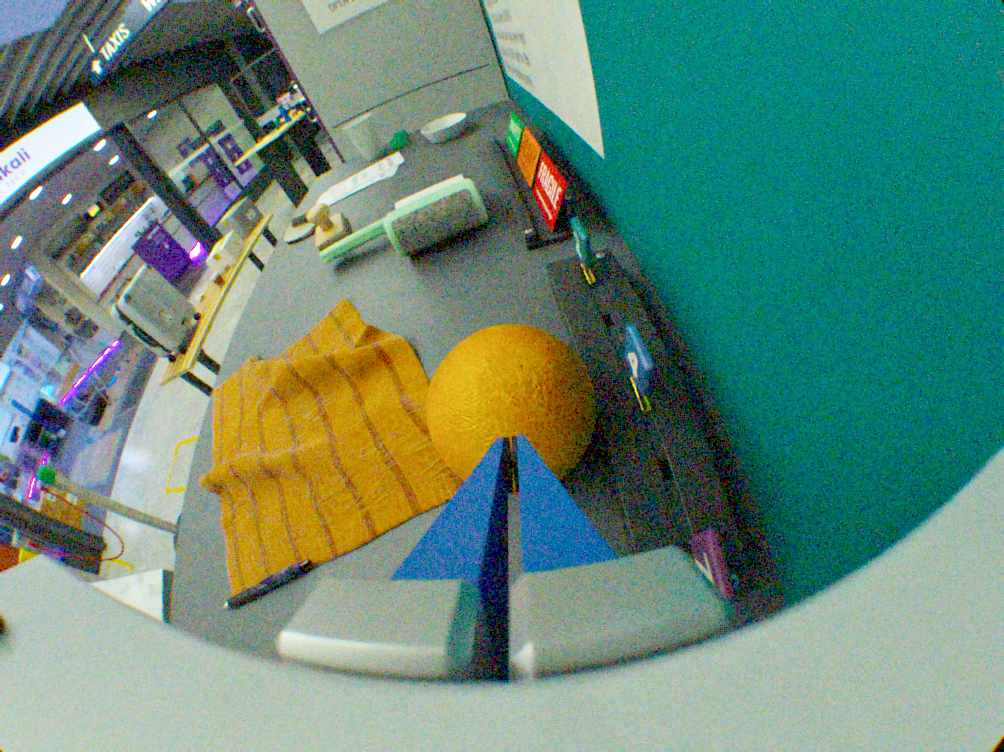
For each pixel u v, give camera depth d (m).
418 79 0.834
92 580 0.694
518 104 0.678
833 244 0.080
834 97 0.052
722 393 0.205
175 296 1.505
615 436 0.201
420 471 0.261
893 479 0.066
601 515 0.209
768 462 0.157
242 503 0.290
